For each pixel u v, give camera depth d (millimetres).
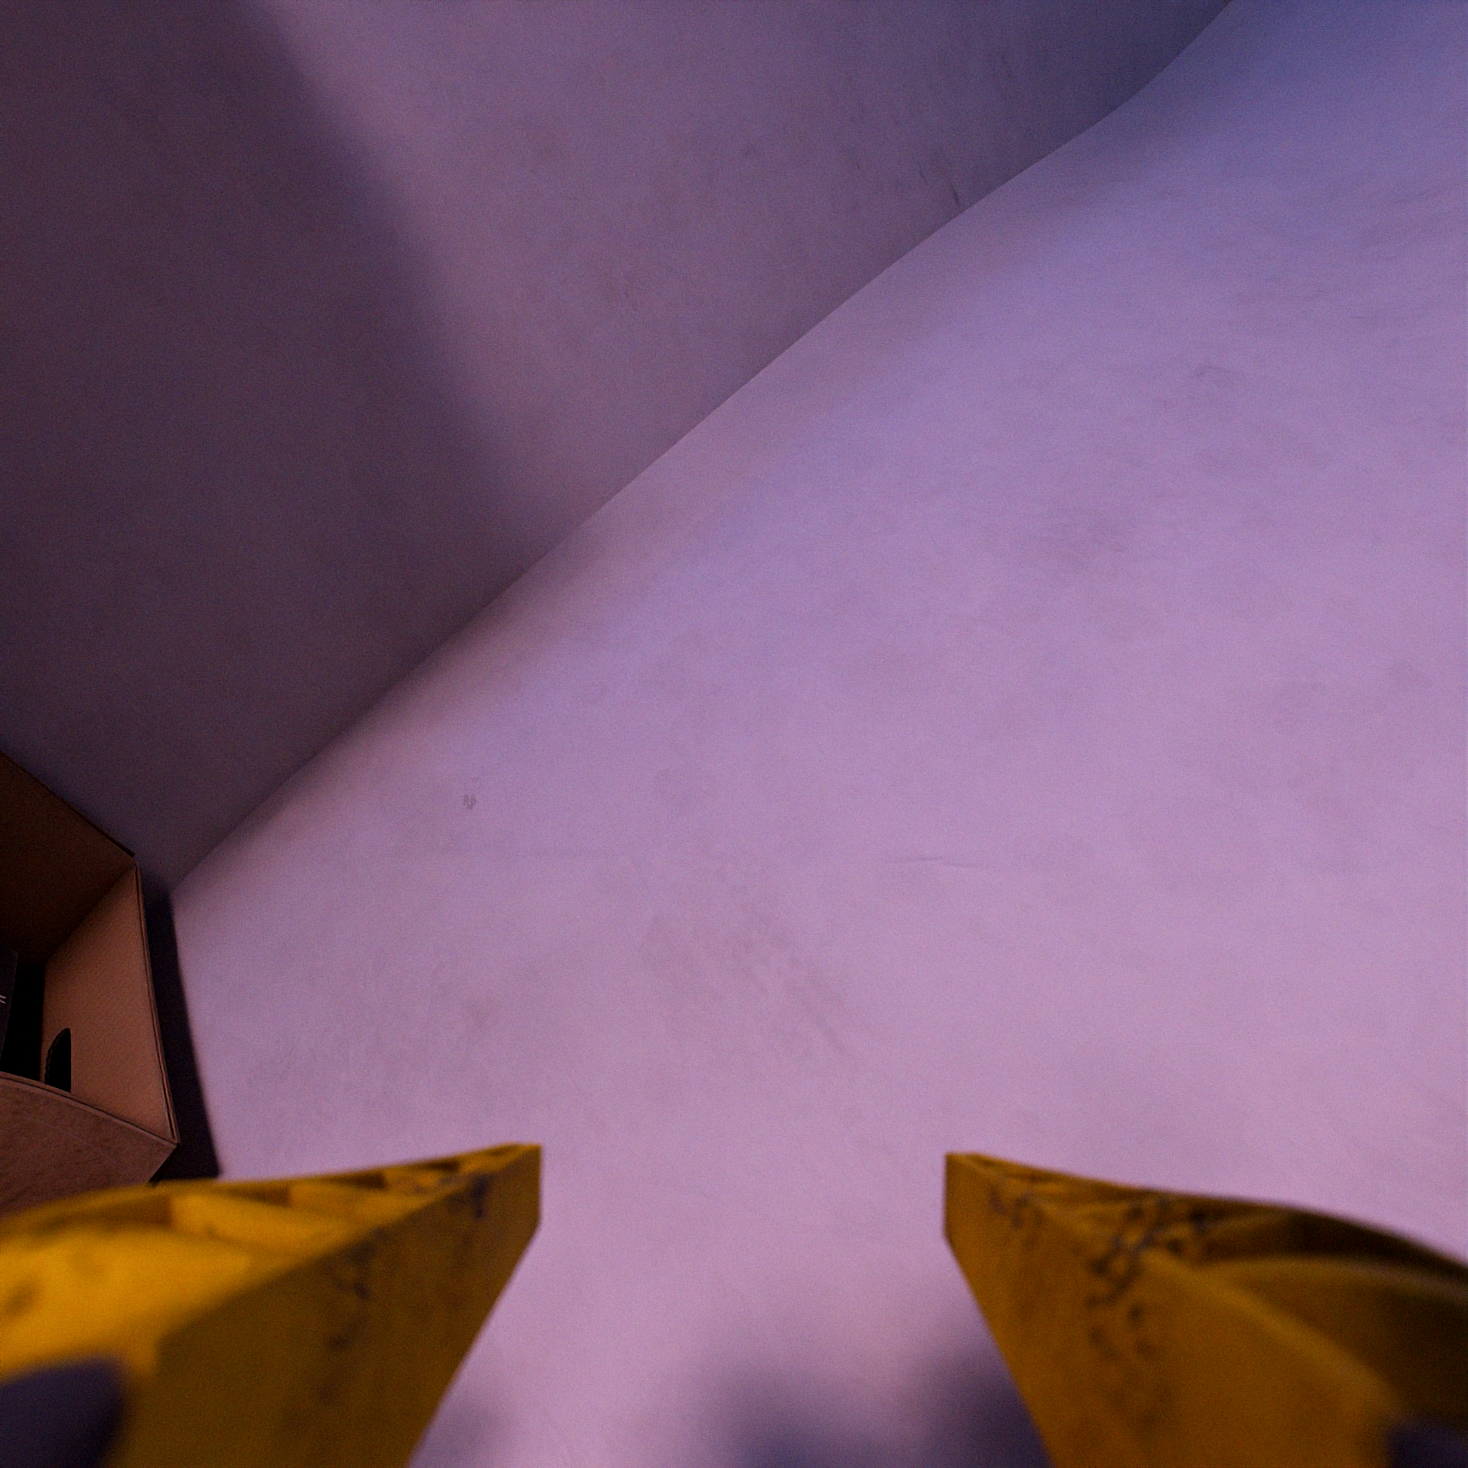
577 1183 379
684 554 661
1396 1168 243
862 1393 275
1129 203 706
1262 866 328
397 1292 54
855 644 512
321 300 590
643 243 693
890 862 408
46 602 568
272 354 589
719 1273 327
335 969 545
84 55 477
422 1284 59
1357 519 400
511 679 663
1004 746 420
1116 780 381
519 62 576
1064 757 401
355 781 674
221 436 594
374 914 561
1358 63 674
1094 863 363
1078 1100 309
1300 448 446
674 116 655
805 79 690
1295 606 390
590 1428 303
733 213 719
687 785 503
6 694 575
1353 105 640
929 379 656
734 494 682
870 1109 342
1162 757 378
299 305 583
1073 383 573
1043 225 741
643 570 673
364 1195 63
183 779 680
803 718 494
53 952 634
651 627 620
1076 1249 56
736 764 495
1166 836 355
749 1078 374
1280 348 502
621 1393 309
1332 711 351
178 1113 530
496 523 730
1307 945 301
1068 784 391
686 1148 367
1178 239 634
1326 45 720
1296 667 372
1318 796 333
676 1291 329
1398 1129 248
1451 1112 245
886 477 602
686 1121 375
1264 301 538
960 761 426
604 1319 333
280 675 689
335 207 563
